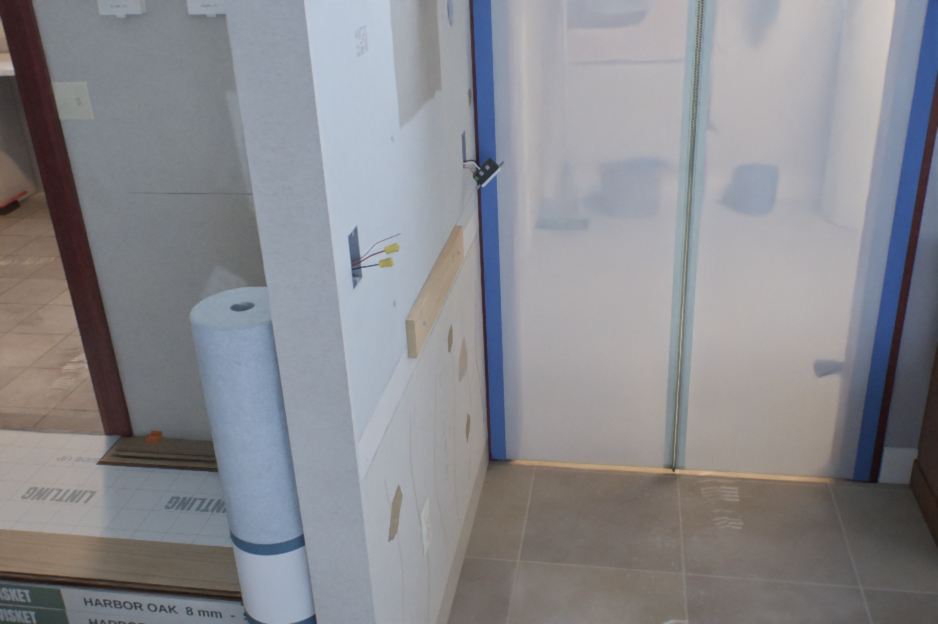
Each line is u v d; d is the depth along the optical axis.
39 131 2.850
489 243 2.741
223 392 1.576
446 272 2.170
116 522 2.865
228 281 2.975
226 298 1.634
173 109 2.756
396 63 1.736
